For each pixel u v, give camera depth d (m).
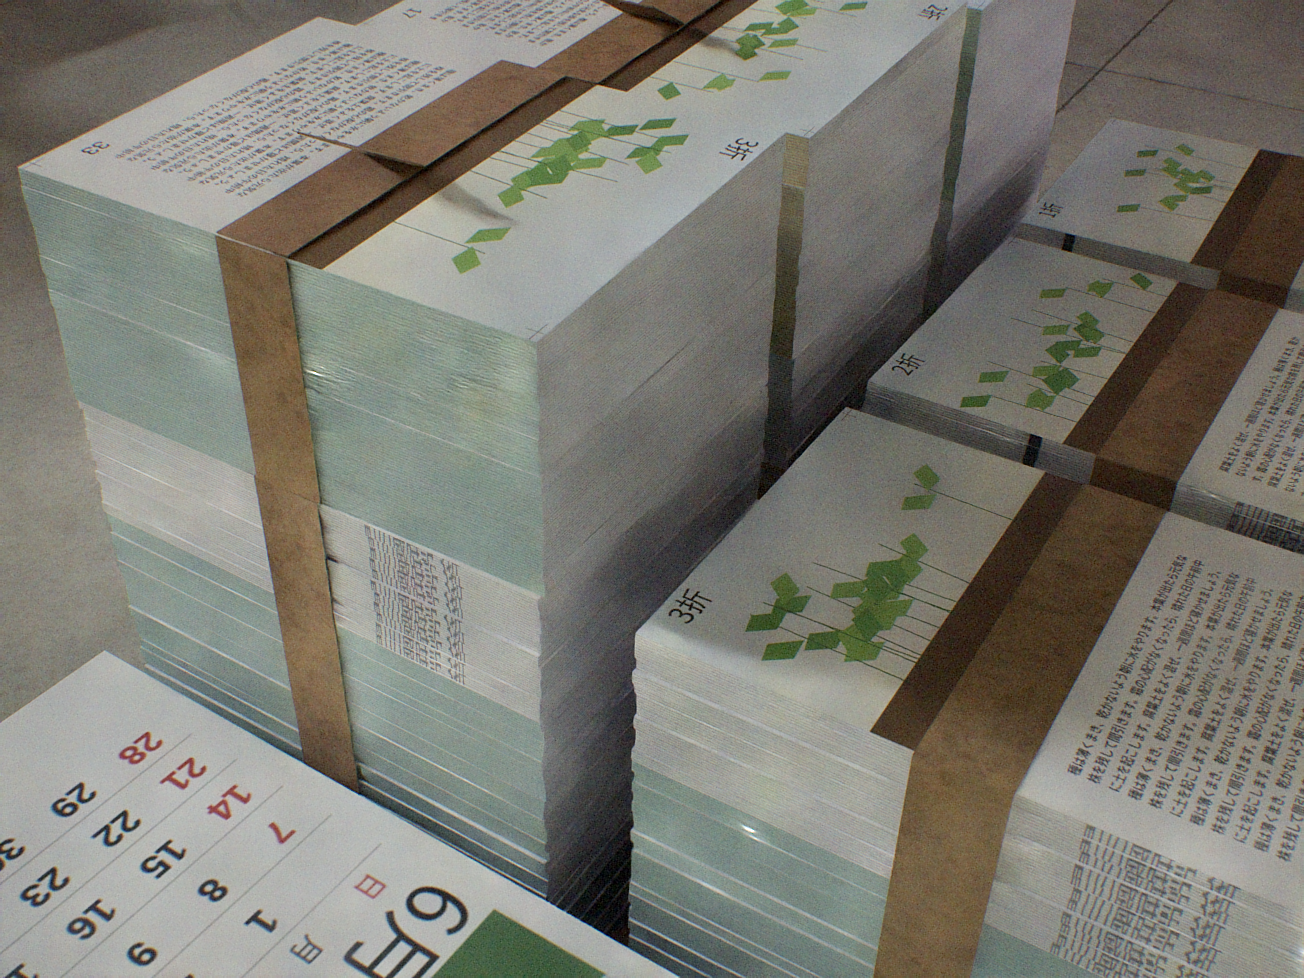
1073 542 0.495
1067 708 0.431
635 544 0.517
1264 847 0.390
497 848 0.559
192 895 0.516
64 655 0.933
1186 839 0.392
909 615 0.464
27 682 0.912
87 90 1.708
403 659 0.525
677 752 0.473
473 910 0.513
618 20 0.622
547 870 0.548
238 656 0.592
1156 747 0.419
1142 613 0.467
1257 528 0.518
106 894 0.516
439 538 0.481
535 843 0.543
